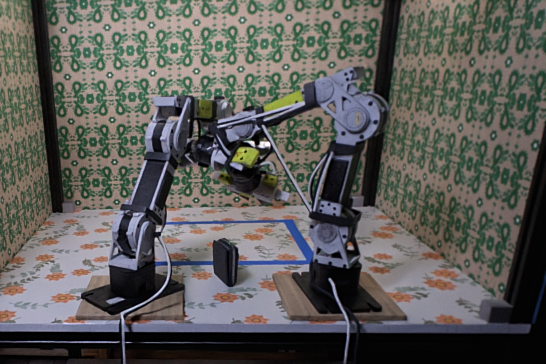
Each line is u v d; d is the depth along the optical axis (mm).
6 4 1470
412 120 1545
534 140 1009
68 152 1918
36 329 1124
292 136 1828
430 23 1429
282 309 1127
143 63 1783
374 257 1392
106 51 1779
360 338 1086
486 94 1167
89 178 1947
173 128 1163
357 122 985
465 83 1254
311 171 1866
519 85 1053
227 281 1242
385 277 1264
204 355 2496
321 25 1693
